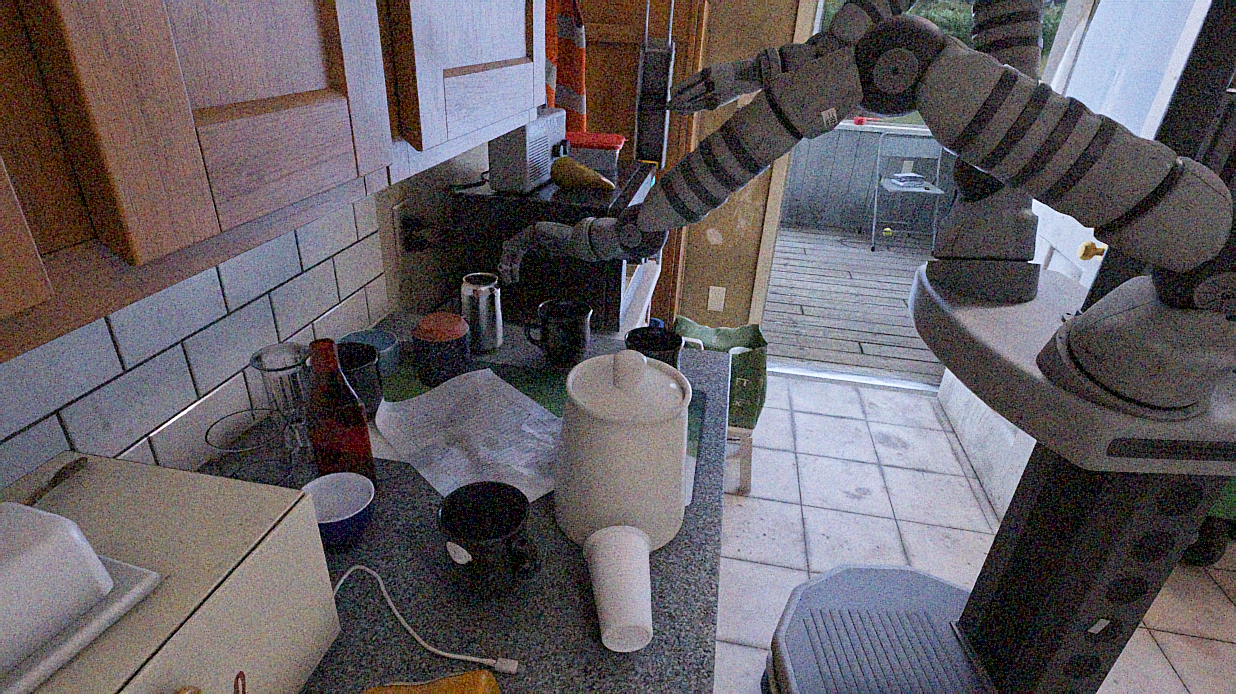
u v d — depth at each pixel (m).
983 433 2.366
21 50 0.269
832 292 3.973
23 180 0.276
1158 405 0.741
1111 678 1.659
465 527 0.657
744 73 1.036
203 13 0.339
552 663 0.578
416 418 0.907
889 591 1.536
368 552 0.685
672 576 0.674
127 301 0.333
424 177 1.305
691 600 0.648
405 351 1.081
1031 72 1.030
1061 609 1.132
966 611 1.415
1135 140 0.649
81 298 0.308
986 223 1.046
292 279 0.930
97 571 0.393
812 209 5.245
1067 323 0.838
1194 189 0.632
